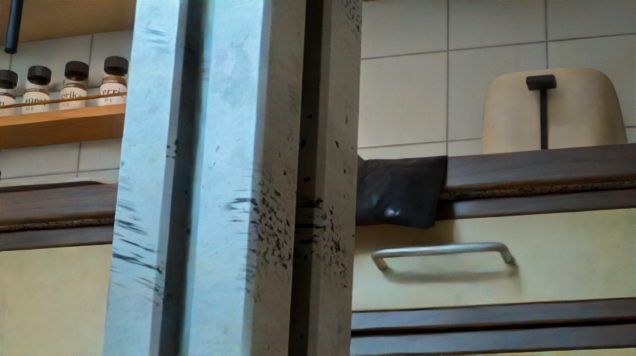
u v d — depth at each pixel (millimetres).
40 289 1618
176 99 329
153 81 334
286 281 309
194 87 334
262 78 314
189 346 303
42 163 2386
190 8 337
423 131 2168
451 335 1435
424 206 1447
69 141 2372
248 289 299
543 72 1680
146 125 331
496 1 2197
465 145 2136
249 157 309
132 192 327
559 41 2139
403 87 2203
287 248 311
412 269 1474
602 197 1427
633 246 1401
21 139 2377
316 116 333
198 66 336
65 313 1597
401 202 1450
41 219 1626
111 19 2385
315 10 343
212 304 302
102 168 2342
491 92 1701
